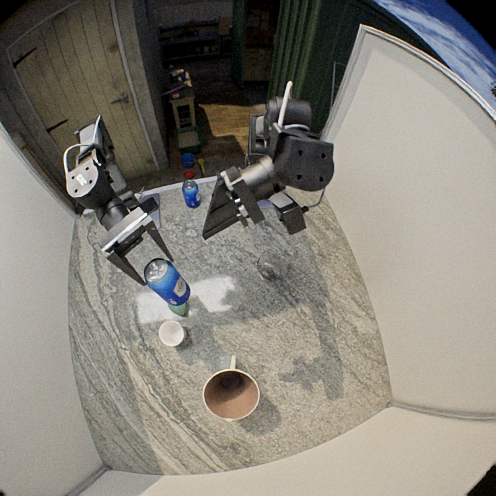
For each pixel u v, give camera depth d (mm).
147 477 386
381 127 443
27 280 442
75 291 677
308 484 290
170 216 821
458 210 277
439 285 371
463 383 226
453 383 265
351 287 726
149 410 531
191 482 381
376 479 193
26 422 208
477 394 156
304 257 769
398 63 246
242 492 315
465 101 130
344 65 1136
